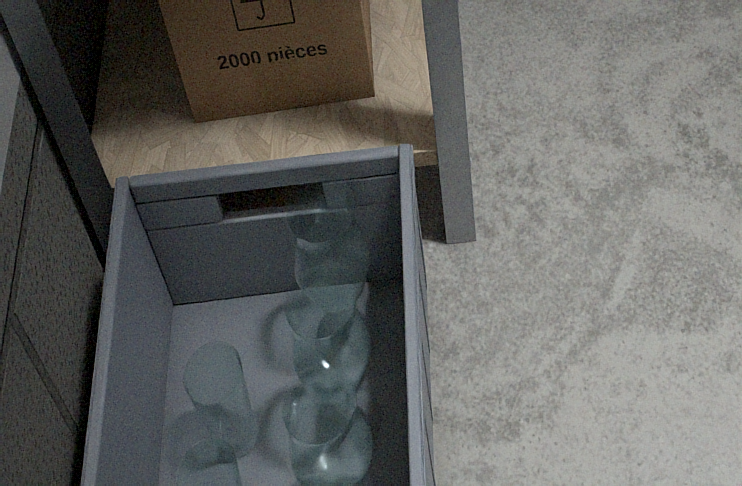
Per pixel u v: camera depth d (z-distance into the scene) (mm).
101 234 1204
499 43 1413
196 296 1224
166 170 1173
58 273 1114
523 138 1341
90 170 1139
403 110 1201
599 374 1191
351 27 1143
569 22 1426
